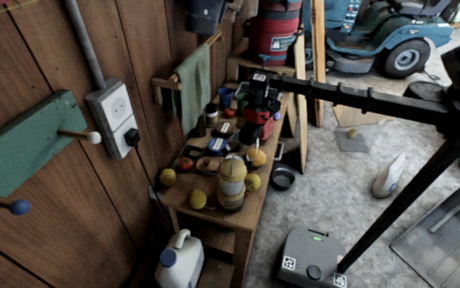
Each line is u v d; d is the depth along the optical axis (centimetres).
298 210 172.7
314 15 175.9
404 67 305.3
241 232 91.7
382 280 142.1
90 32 50.4
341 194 183.8
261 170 105.0
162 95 84.5
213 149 107.4
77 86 50.4
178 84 73.5
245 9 109.8
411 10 281.9
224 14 104.6
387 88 297.1
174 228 107.5
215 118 119.6
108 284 78.9
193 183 98.7
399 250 154.3
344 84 299.4
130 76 65.8
